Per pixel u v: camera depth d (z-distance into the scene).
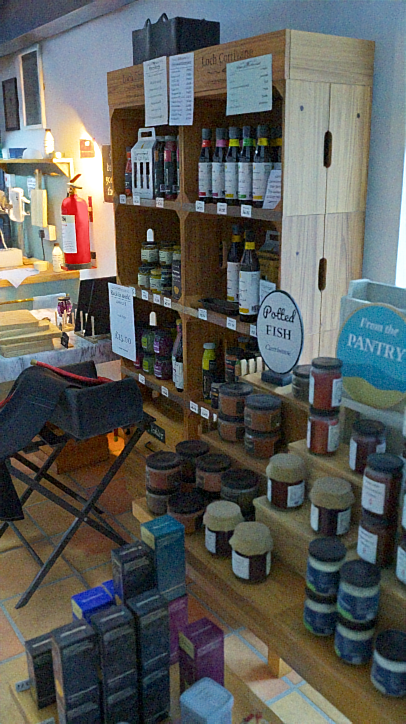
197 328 2.322
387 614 1.126
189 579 2.489
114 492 3.146
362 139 1.876
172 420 2.598
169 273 2.402
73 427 2.251
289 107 1.702
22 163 4.285
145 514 1.556
